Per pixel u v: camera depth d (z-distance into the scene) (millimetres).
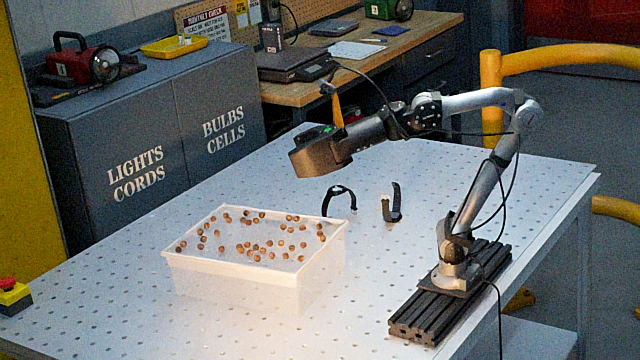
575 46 3318
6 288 2143
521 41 6327
